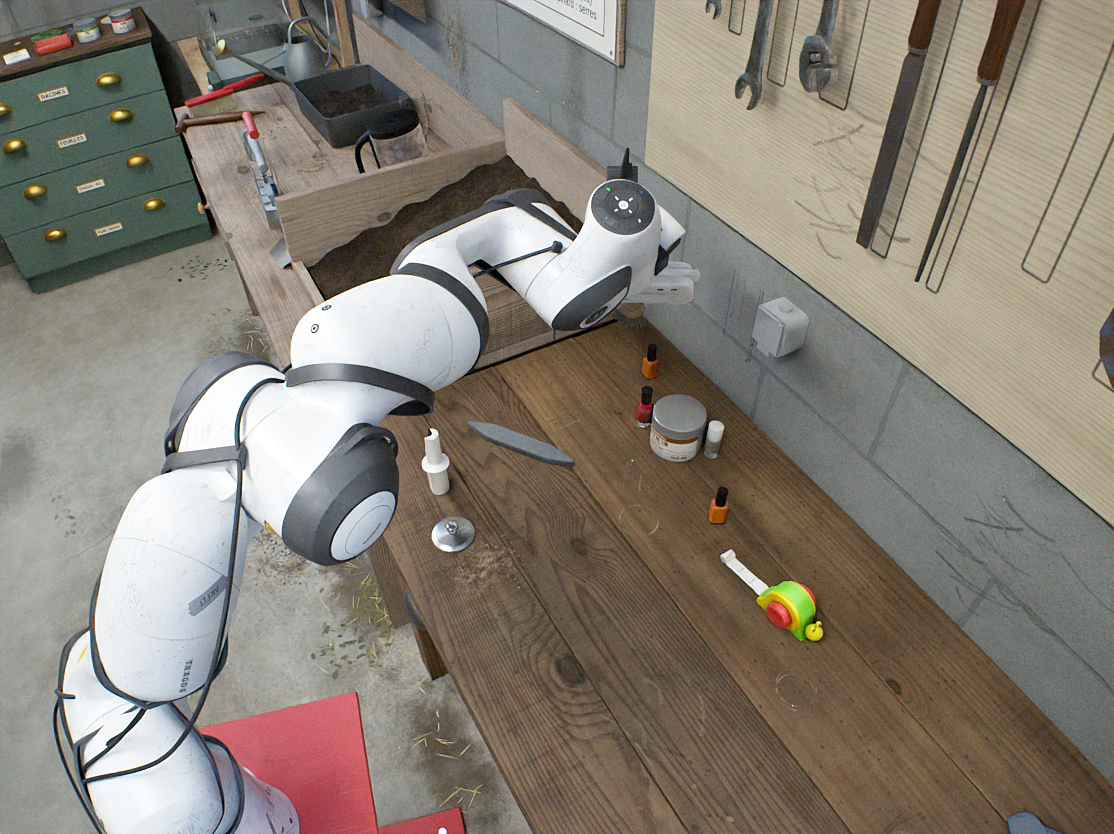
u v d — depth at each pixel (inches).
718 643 42.49
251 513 23.73
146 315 122.02
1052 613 36.61
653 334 61.55
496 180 69.39
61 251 123.55
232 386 24.13
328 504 22.29
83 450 100.88
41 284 126.57
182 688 24.10
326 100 94.88
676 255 56.13
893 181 35.37
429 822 67.29
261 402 23.72
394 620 80.74
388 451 24.27
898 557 46.03
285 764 39.35
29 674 77.48
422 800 69.21
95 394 108.80
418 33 85.76
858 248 38.99
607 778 37.35
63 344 117.29
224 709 75.35
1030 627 38.22
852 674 40.92
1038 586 36.91
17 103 106.16
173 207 129.08
